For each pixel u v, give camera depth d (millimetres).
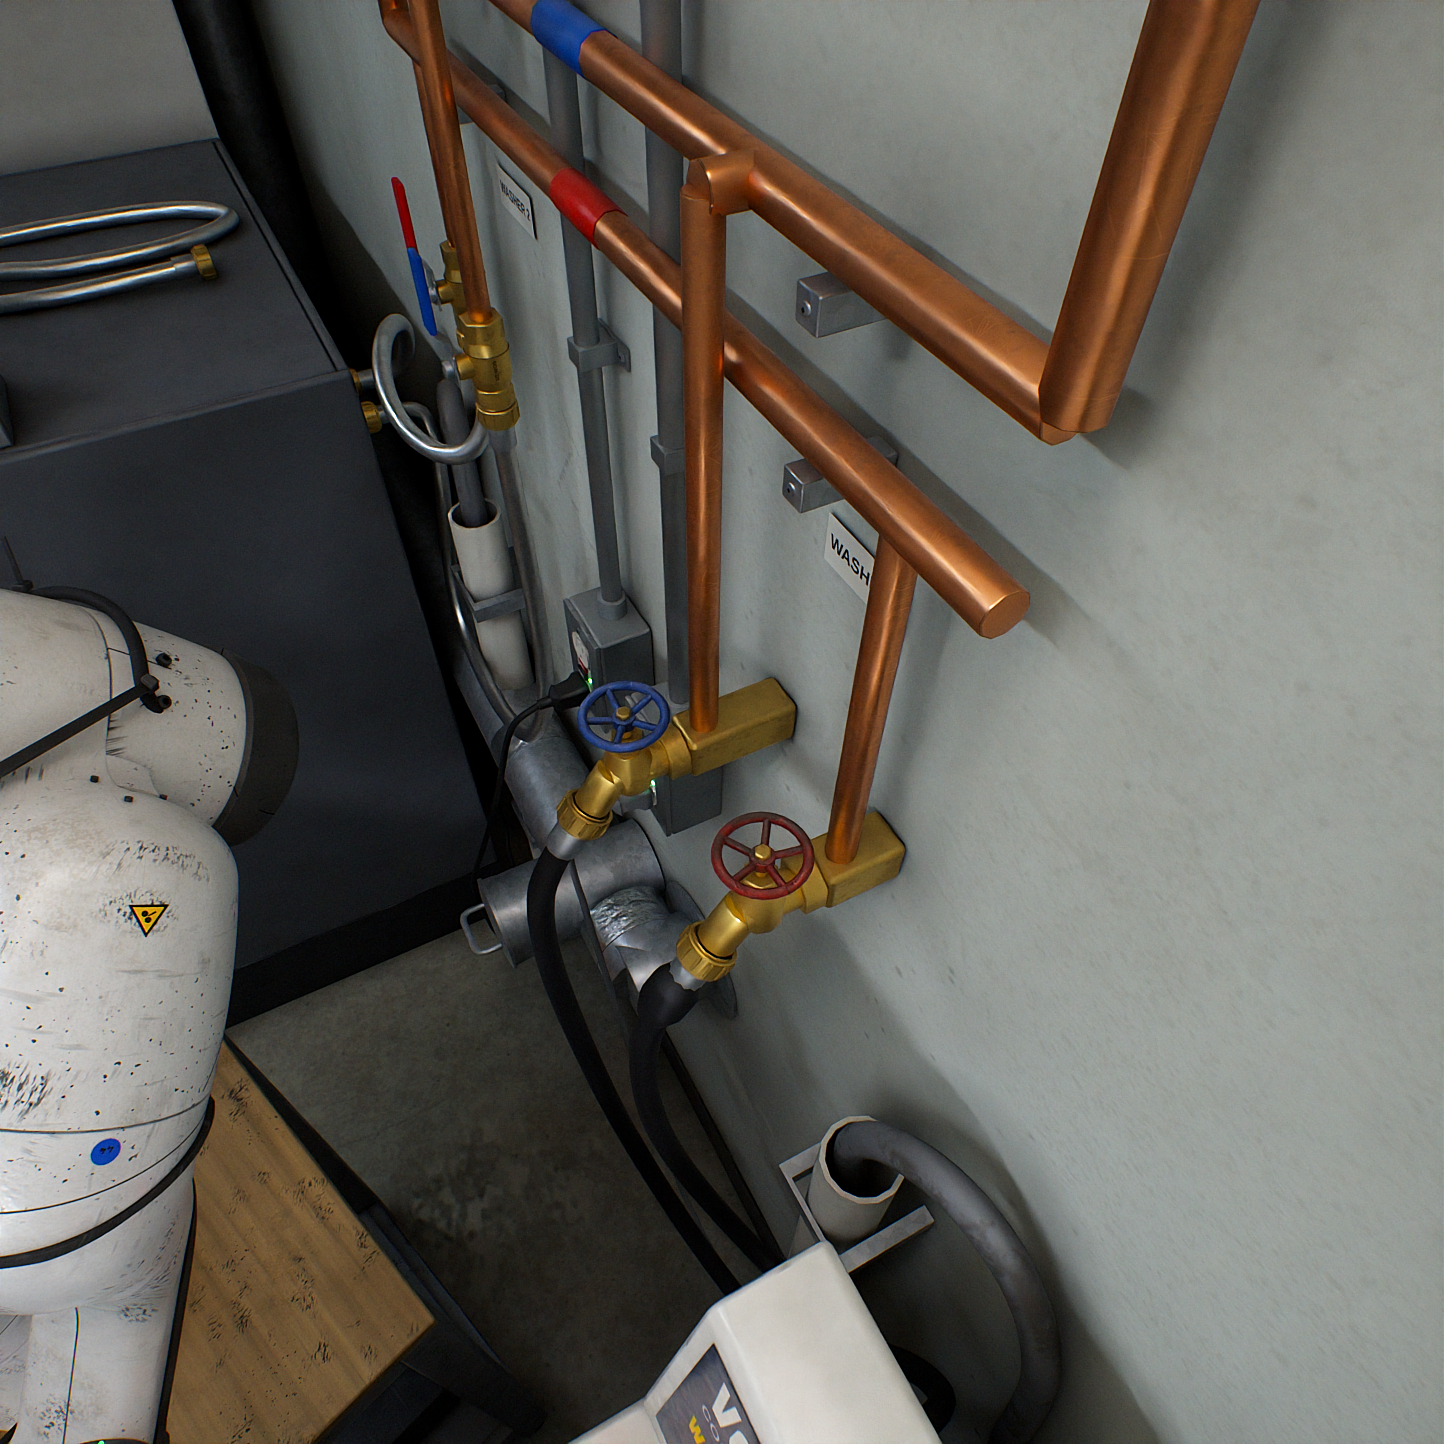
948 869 532
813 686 602
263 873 1476
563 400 846
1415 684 261
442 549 1267
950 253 358
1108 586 348
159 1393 466
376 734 1384
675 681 758
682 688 764
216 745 448
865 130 375
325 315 1944
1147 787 368
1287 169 242
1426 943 286
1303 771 303
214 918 381
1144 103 218
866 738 470
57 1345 447
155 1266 408
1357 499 256
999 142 319
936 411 398
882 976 675
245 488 1046
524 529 898
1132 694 357
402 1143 1590
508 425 807
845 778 499
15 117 1291
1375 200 227
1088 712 382
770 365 429
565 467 917
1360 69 220
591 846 1175
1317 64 227
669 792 812
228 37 1572
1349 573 266
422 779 1494
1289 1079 357
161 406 973
